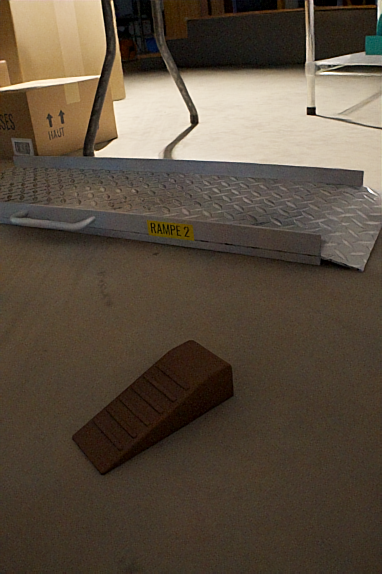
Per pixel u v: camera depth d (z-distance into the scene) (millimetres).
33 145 1171
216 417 360
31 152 1189
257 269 566
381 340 424
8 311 528
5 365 439
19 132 1187
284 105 1660
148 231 655
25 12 1759
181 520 283
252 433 342
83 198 825
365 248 581
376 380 378
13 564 260
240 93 2053
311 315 470
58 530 281
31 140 1167
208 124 1424
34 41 1828
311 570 245
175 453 332
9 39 1803
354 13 3155
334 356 411
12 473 323
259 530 272
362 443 323
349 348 419
